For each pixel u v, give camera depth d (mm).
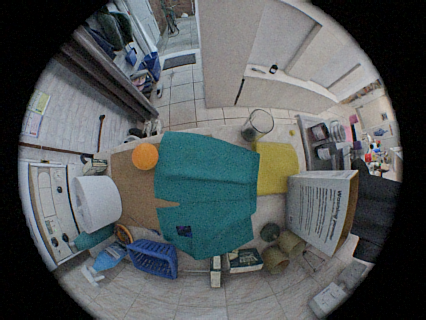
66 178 199
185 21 1465
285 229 305
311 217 187
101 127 630
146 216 316
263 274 235
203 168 316
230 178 309
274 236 257
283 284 153
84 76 222
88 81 284
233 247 308
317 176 186
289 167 296
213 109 1255
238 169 321
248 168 318
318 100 825
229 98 1056
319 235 144
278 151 312
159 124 1202
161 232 318
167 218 313
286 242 245
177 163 320
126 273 215
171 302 138
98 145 615
